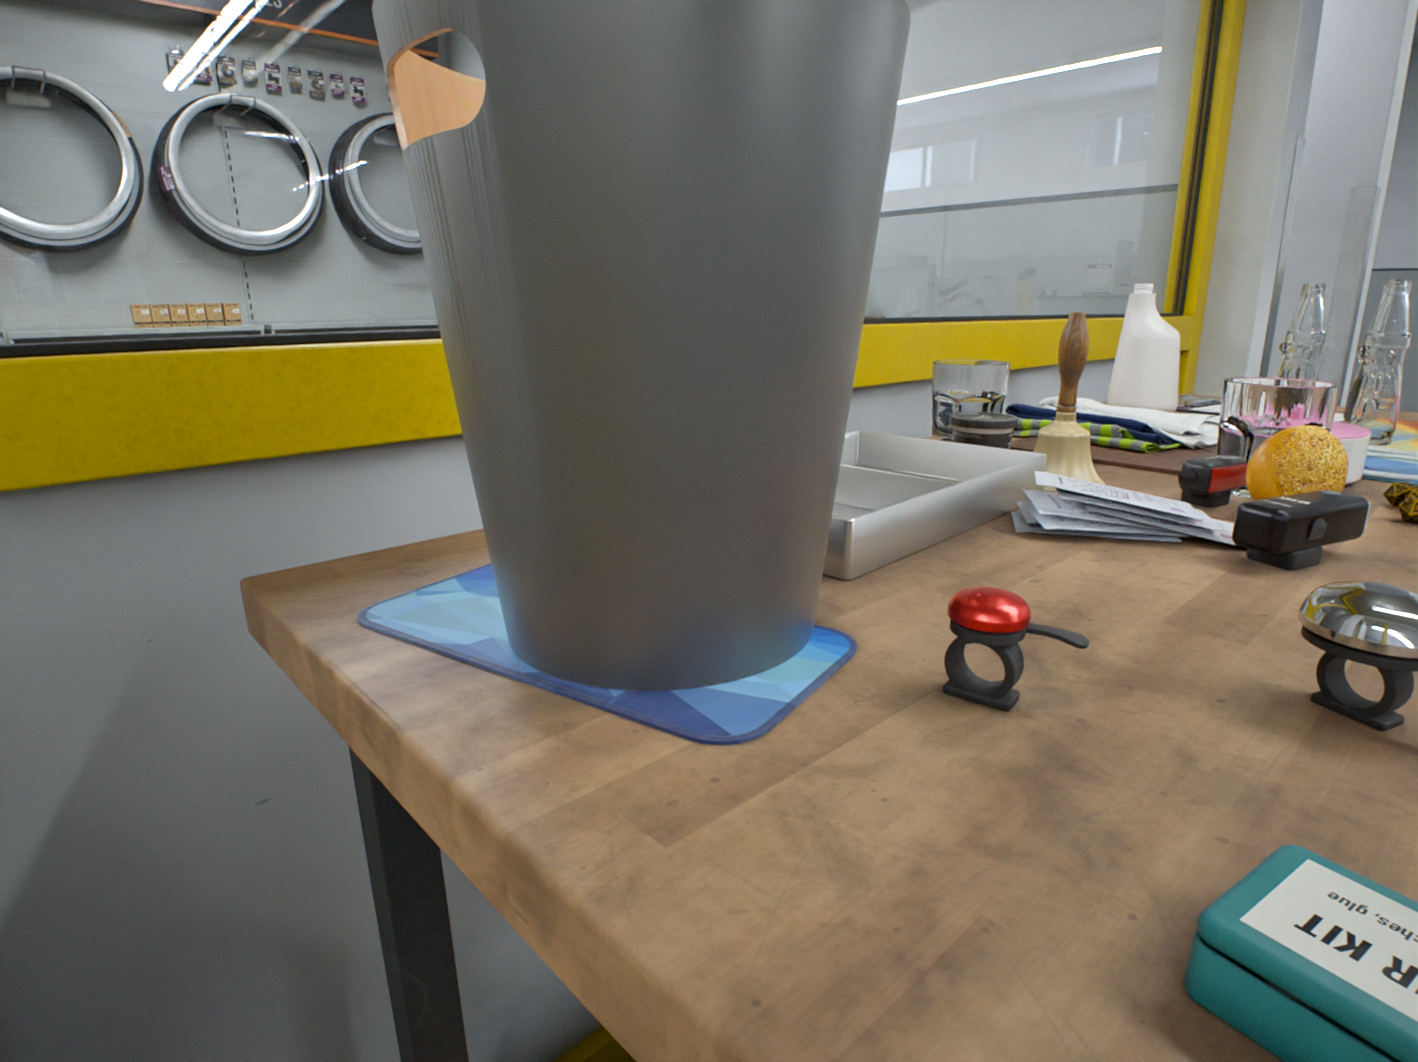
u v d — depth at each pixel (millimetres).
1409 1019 157
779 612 359
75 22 3257
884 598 463
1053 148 2124
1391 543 561
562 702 343
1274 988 179
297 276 4049
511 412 316
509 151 272
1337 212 2675
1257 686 352
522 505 332
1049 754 301
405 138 326
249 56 3710
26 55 3174
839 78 282
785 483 334
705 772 291
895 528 519
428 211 310
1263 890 194
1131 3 1917
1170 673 365
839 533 486
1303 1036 169
